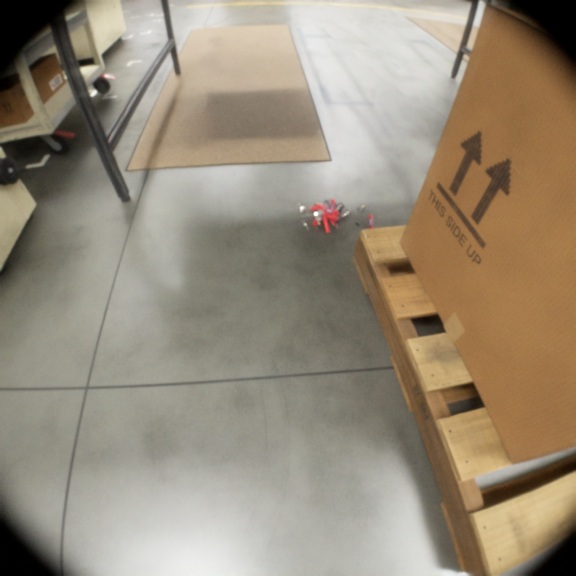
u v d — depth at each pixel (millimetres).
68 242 1008
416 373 670
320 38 2335
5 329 814
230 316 860
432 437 627
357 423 707
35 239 1016
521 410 511
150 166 1247
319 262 978
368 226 1075
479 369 613
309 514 602
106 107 1591
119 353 789
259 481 635
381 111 1581
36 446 647
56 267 946
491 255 537
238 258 980
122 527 572
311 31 2457
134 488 616
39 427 672
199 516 593
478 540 484
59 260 963
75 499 593
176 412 711
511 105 429
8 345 787
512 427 536
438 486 631
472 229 573
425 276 761
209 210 1104
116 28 2179
